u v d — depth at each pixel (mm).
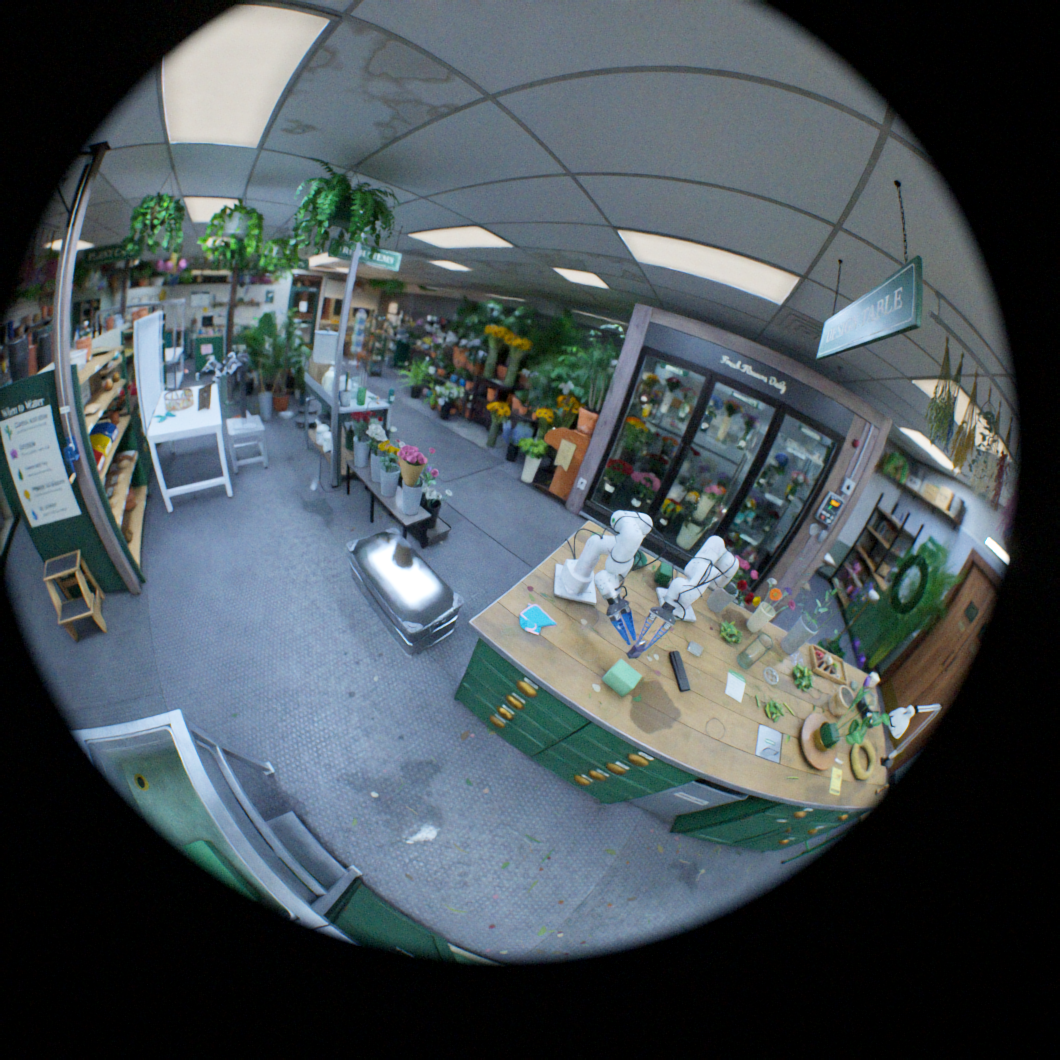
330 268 6780
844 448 1609
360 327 7683
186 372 4379
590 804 791
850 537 2756
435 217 2114
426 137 886
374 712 1124
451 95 577
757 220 754
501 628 989
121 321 1391
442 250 3414
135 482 1438
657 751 563
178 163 482
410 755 957
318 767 716
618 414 3067
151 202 468
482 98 588
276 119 532
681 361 2564
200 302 5016
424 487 2433
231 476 2371
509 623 1018
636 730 646
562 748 850
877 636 1186
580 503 3513
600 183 1057
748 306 1787
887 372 964
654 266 1958
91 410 630
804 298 1100
